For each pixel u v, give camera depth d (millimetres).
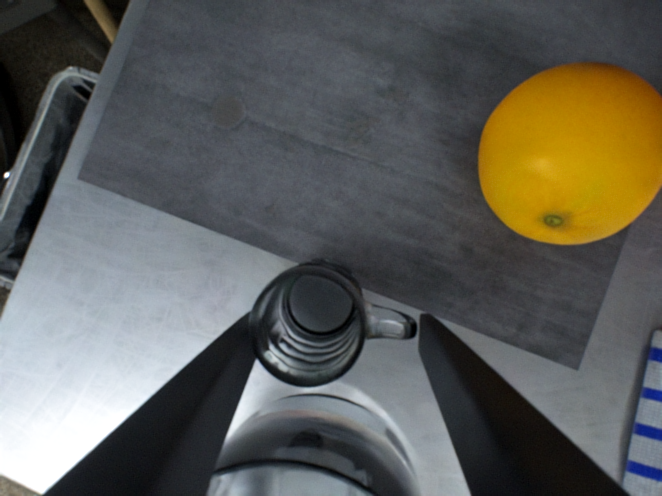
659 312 195
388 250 207
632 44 203
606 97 138
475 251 203
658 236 198
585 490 69
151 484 72
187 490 87
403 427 202
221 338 136
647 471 185
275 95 218
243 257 216
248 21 222
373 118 212
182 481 84
